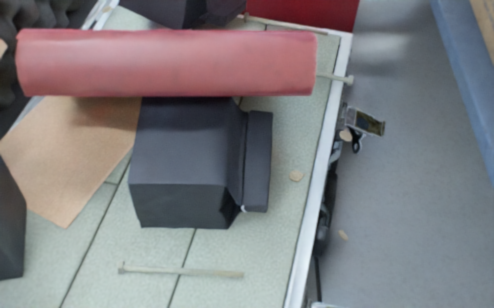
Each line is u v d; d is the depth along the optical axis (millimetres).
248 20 656
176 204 437
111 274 448
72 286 441
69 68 411
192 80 420
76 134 533
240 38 420
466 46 553
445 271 553
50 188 494
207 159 429
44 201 486
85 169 507
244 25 650
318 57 617
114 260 456
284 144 536
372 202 604
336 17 698
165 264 454
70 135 532
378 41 775
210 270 443
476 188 618
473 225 587
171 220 458
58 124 540
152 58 413
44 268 451
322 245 490
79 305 431
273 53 417
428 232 581
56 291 438
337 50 669
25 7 558
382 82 723
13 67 549
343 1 677
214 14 545
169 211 445
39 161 512
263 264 455
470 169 635
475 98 507
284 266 454
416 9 823
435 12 609
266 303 434
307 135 544
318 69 604
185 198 430
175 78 418
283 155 527
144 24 647
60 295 436
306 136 543
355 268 554
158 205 440
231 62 416
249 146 471
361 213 595
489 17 545
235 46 417
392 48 766
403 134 667
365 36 782
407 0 837
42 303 432
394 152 649
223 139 444
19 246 442
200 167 424
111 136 533
